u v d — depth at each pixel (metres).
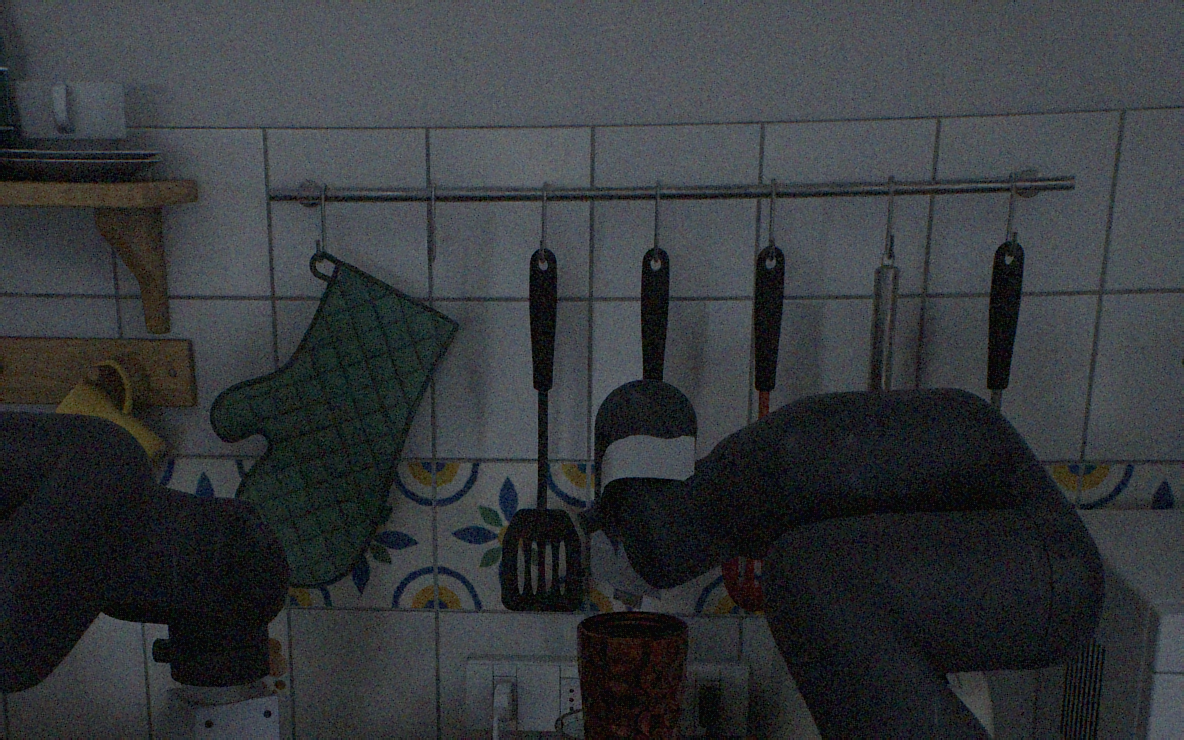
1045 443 1.611
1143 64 1.522
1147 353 1.579
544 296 1.555
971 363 1.597
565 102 1.576
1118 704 1.333
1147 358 1.580
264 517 1.638
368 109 1.596
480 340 1.636
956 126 1.540
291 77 1.595
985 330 1.587
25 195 1.468
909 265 1.577
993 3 1.519
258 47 1.591
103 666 1.774
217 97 1.608
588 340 1.626
